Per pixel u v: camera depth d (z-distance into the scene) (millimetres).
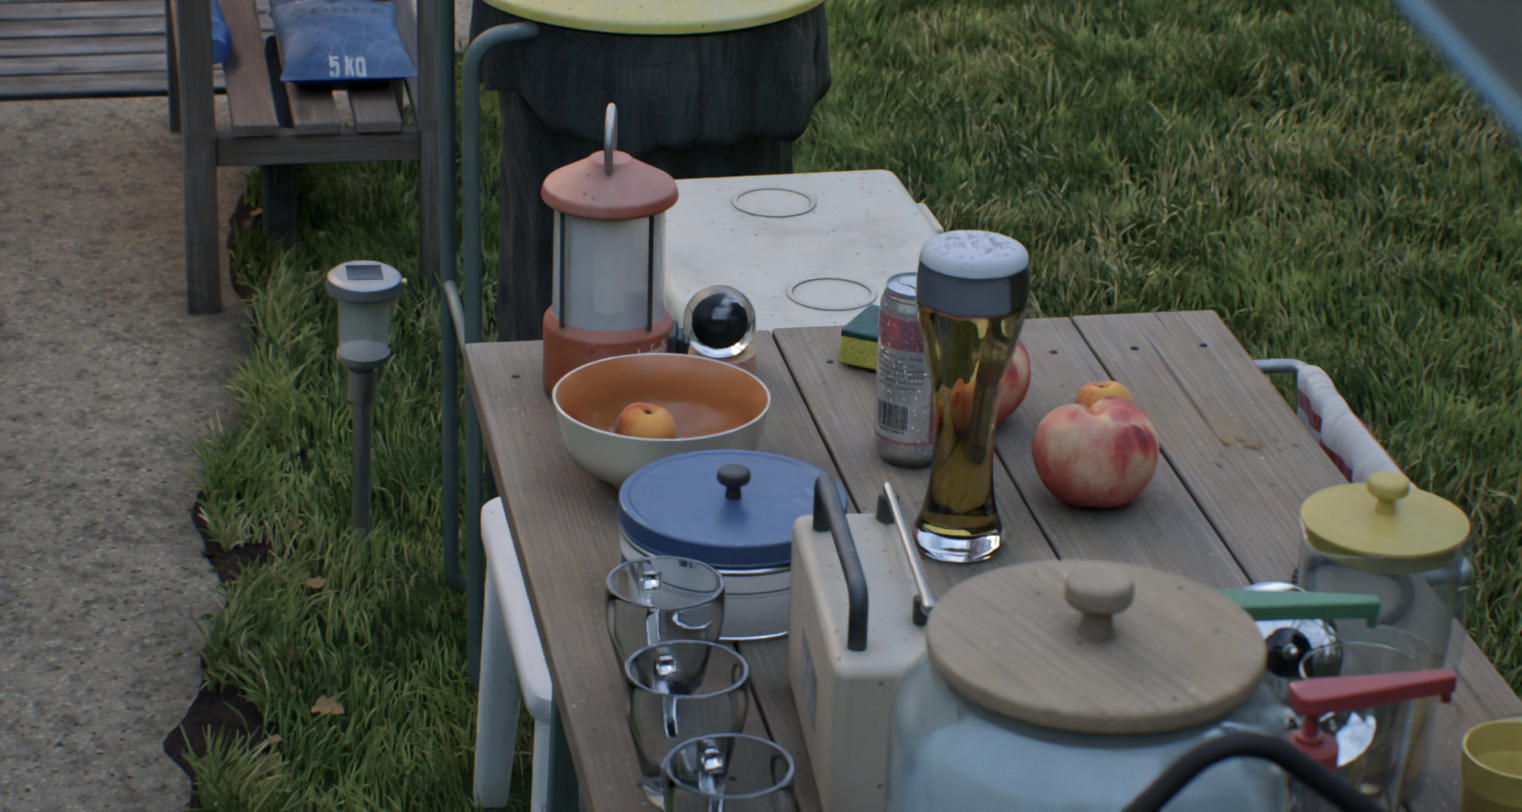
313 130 4929
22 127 5695
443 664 4092
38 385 4767
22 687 4001
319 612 4163
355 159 4965
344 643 4132
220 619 4077
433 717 3967
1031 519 2696
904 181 5495
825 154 5555
